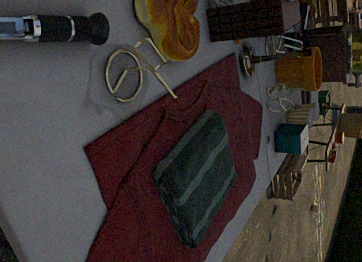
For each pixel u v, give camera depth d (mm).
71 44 400
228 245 810
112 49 459
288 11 877
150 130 529
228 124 752
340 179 8012
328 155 3511
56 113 388
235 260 2679
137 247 506
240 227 867
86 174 430
